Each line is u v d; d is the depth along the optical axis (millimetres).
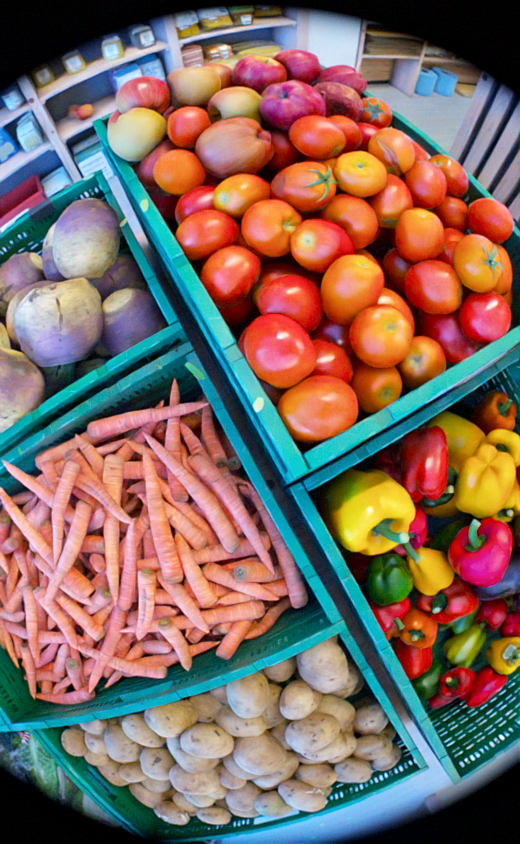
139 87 308
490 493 417
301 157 429
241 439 447
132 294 519
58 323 434
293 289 316
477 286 301
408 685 370
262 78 341
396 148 298
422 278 321
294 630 453
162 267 698
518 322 424
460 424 523
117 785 451
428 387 307
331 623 414
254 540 465
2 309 565
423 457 441
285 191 316
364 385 332
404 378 344
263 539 488
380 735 459
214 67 349
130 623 477
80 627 509
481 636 544
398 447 520
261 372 306
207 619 458
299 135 315
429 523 633
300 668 450
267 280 360
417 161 319
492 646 520
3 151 999
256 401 309
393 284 395
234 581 457
